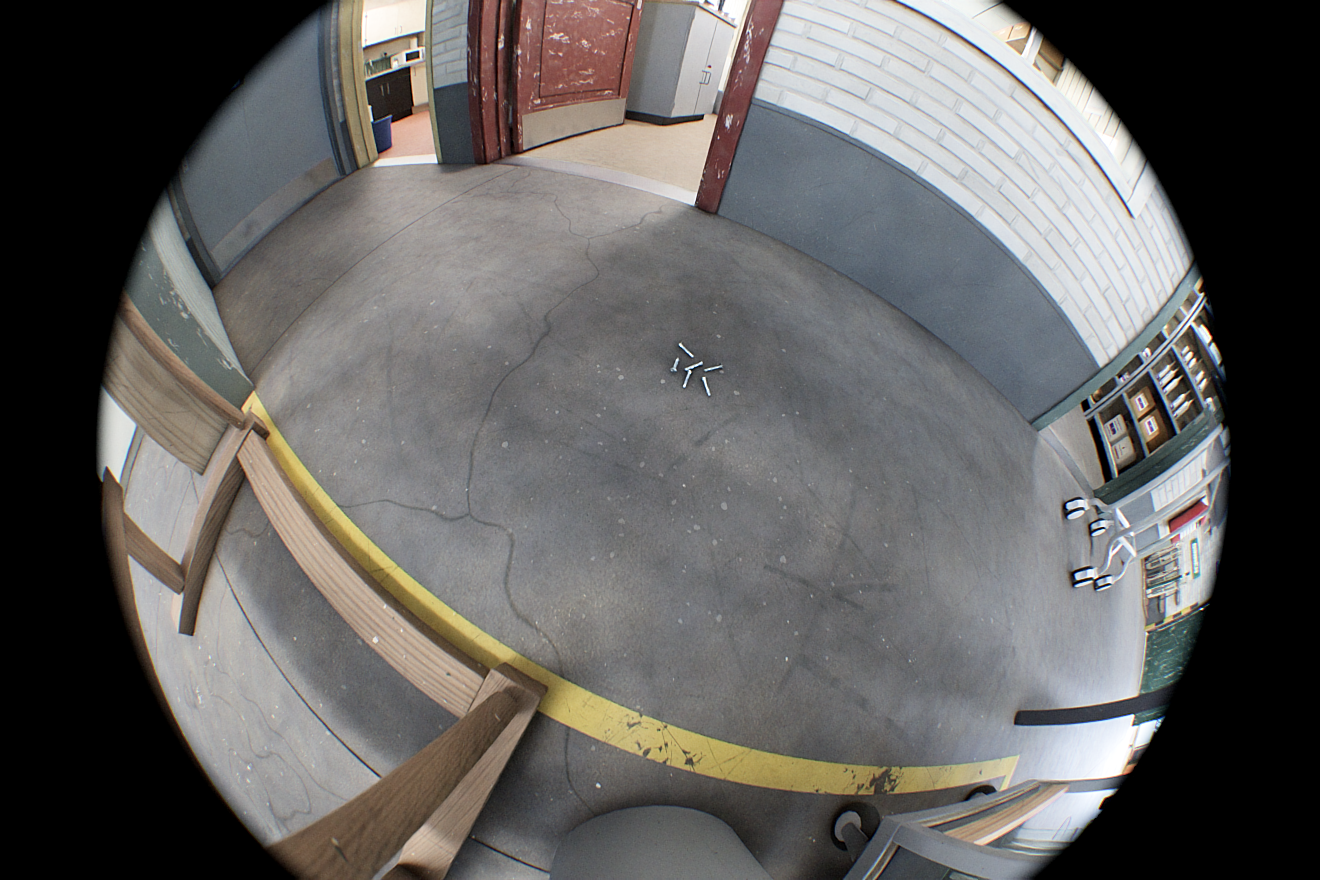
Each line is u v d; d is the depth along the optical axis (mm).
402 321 579
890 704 400
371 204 836
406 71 1455
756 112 622
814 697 402
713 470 543
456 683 301
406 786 88
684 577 462
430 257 686
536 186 927
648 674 394
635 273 739
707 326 691
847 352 747
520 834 241
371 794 65
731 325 706
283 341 502
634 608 432
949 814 159
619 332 643
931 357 847
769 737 368
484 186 909
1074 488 824
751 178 818
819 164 687
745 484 542
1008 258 558
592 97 1169
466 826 198
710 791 320
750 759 349
